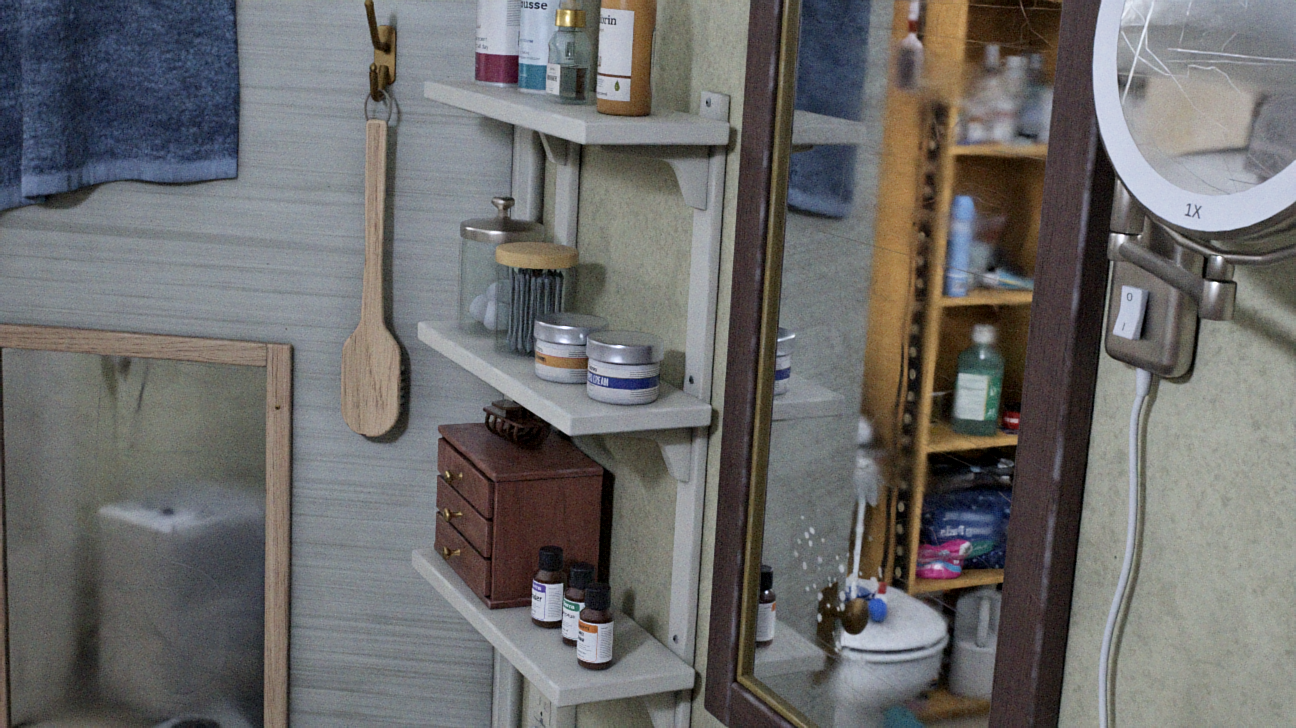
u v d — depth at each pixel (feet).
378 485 6.438
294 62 6.140
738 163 4.785
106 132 6.237
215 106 6.169
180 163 6.173
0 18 6.185
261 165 6.228
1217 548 3.278
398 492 6.436
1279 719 3.164
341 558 6.511
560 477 5.416
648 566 5.397
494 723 6.506
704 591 5.082
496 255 5.310
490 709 6.583
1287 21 2.603
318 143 6.192
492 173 6.156
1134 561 3.479
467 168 6.161
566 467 5.439
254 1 6.108
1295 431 3.098
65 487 6.533
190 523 6.517
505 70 5.431
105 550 6.571
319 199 6.234
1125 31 2.902
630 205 5.383
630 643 5.225
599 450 5.670
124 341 6.368
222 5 6.097
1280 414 3.127
